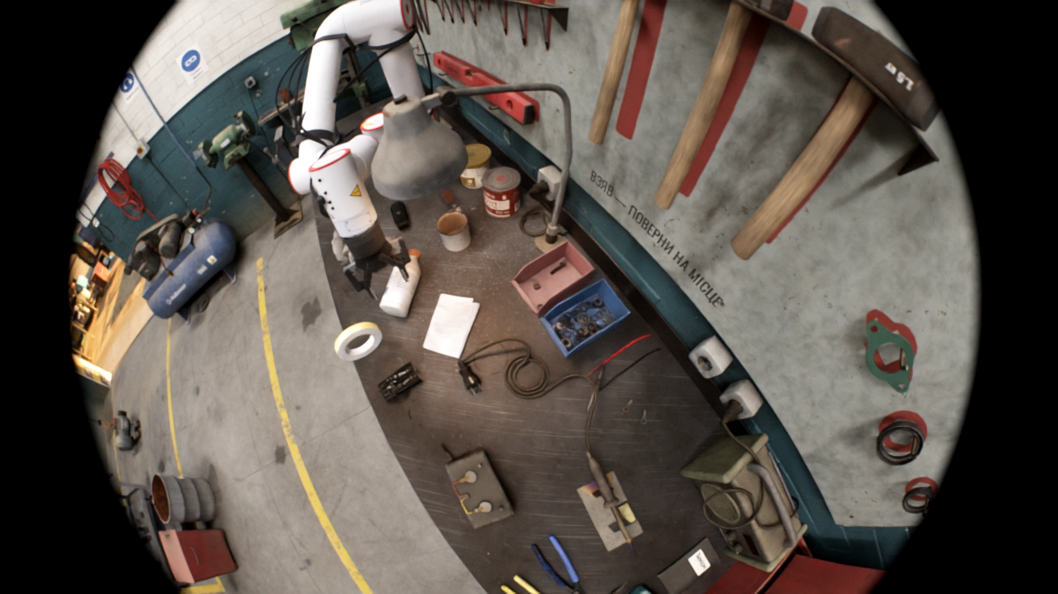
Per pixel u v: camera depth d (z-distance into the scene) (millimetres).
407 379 631
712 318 470
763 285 340
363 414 1413
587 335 695
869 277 180
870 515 174
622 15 237
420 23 775
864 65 68
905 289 135
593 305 729
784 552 287
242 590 666
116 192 620
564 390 643
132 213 857
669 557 449
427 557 1072
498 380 653
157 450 983
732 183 313
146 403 1150
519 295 751
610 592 418
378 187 360
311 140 430
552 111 554
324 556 988
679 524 487
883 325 173
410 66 582
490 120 884
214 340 1545
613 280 761
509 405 627
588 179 590
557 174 710
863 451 212
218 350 1510
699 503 506
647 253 601
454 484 512
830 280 235
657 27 256
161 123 729
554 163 723
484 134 966
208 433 1204
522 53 505
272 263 1875
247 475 1135
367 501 1191
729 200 331
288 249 1935
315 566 941
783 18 106
